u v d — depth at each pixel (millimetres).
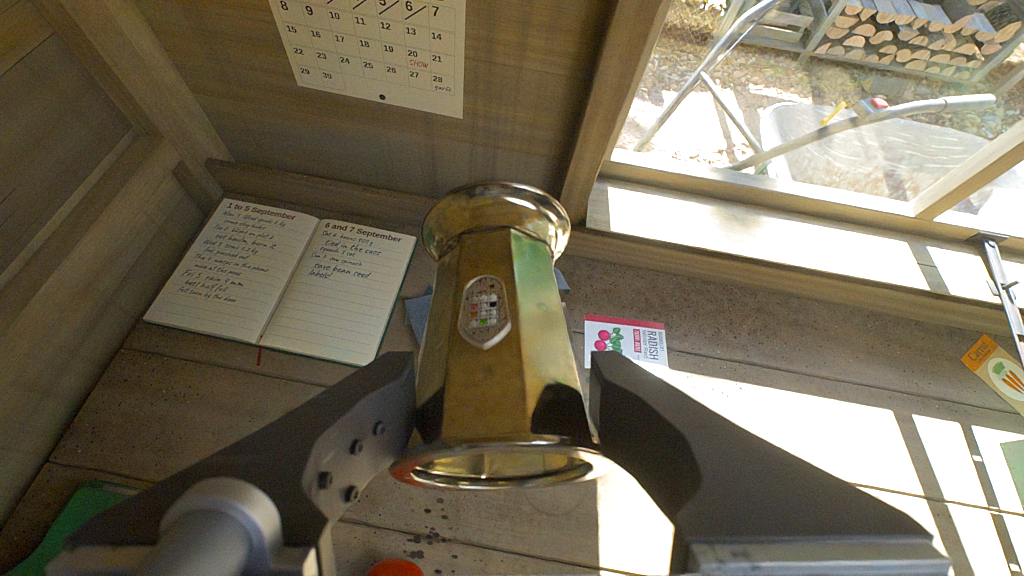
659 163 584
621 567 465
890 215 578
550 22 422
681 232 558
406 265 622
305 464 88
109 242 497
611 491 502
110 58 458
